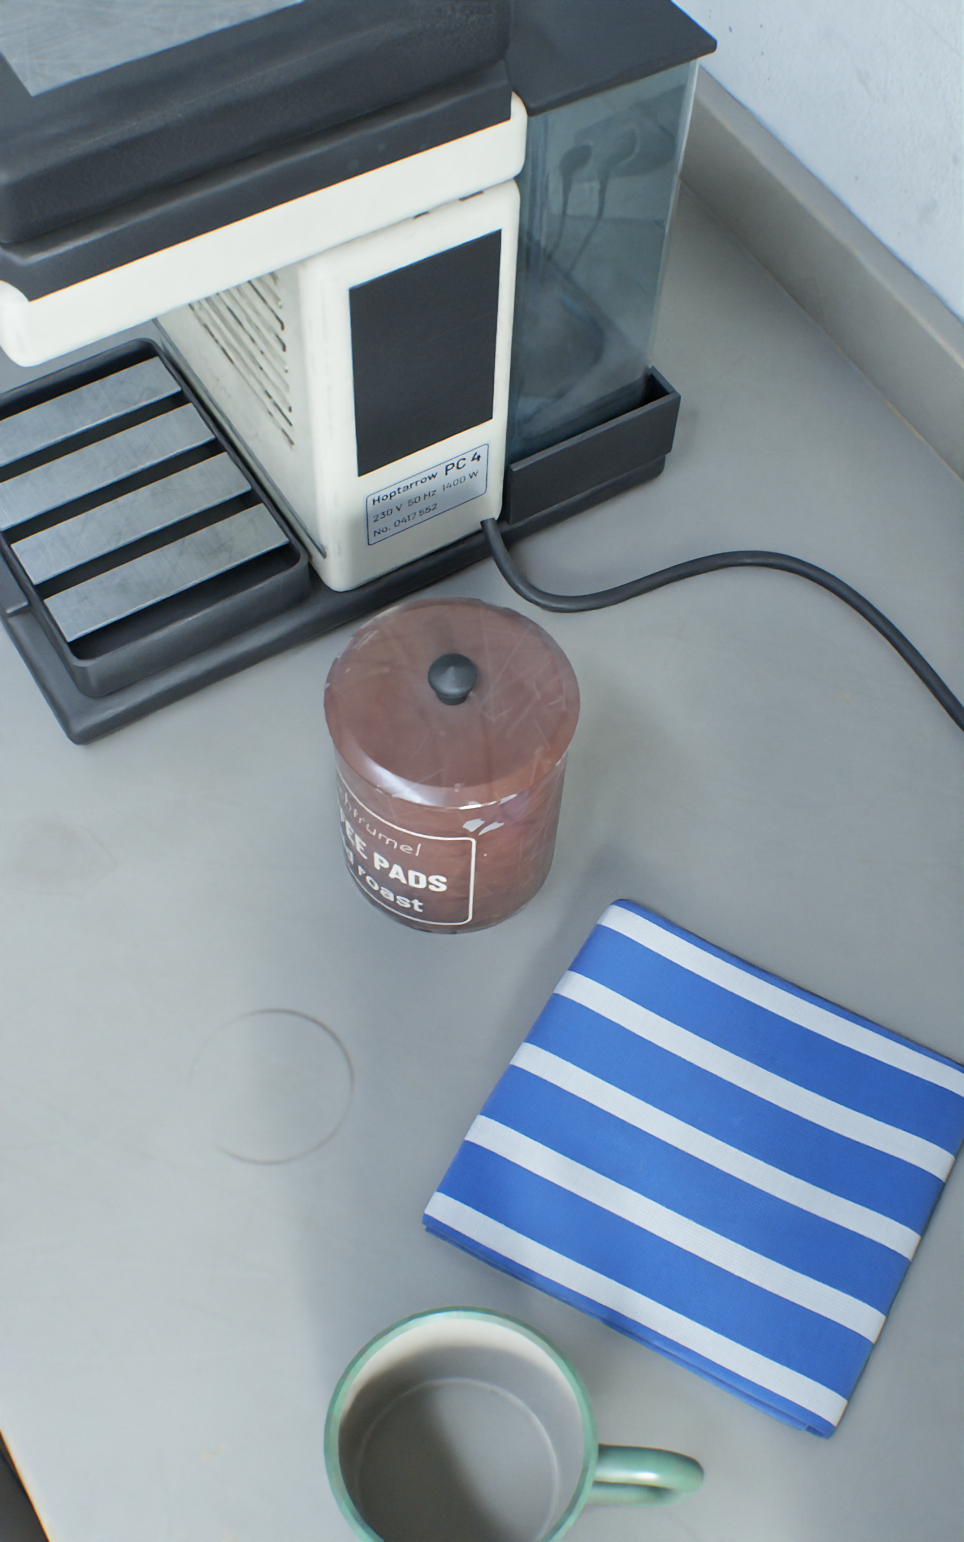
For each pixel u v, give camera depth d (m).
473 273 0.606
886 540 0.783
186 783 0.706
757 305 0.860
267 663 0.738
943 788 0.714
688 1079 0.637
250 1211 0.614
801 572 0.765
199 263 0.533
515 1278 0.599
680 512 0.788
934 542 0.783
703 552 0.776
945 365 0.773
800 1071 0.639
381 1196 0.618
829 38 0.774
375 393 0.629
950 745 0.725
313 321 0.588
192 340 0.730
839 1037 0.644
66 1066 0.641
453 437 0.678
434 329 0.618
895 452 0.811
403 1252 0.608
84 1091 0.636
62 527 0.712
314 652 0.742
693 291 0.864
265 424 0.691
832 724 0.729
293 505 0.709
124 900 0.677
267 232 0.538
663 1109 0.630
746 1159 0.621
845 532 0.784
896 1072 0.636
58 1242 0.606
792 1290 0.593
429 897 0.645
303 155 0.523
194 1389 0.580
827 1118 0.629
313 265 0.567
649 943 0.659
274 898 0.680
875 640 0.753
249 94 0.491
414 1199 0.618
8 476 0.756
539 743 0.590
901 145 0.764
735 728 0.727
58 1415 0.574
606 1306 0.589
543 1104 0.626
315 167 0.528
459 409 0.664
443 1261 0.606
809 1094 0.634
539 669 0.606
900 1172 0.616
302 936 0.671
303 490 0.686
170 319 0.746
